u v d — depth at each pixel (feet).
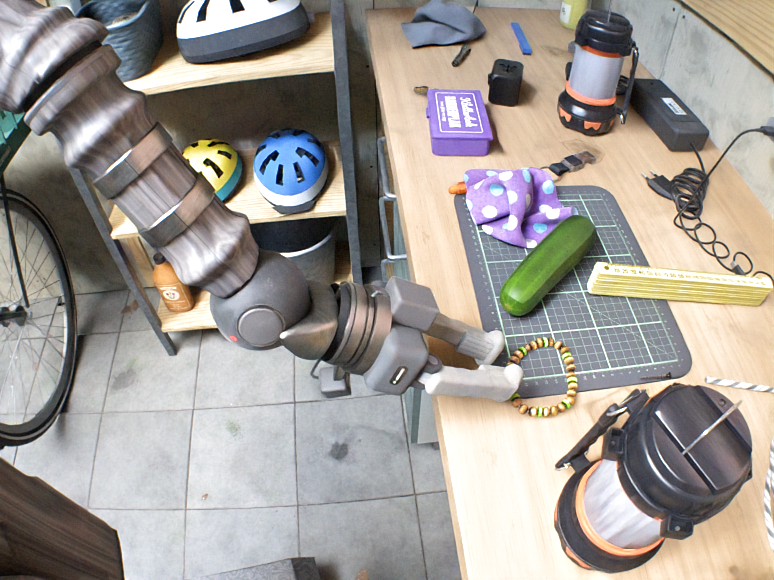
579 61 2.268
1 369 4.804
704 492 0.781
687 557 1.219
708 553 1.219
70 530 1.309
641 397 1.006
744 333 1.714
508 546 1.276
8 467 1.094
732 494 0.792
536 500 1.357
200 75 2.923
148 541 3.805
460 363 1.648
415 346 1.227
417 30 3.067
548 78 2.886
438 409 1.556
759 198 2.237
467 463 1.433
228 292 1.084
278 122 4.253
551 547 1.269
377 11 3.540
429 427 4.045
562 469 1.415
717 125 2.486
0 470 1.049
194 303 4.829
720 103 2.423
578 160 2.291
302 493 4.168
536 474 1.407
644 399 1.004
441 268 1.905
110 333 5.174
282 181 4.085
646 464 0.845
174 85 2.887
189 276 1.034
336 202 3.917
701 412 0.875
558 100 2.513
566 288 1.834
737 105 2.286
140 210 0.947
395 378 1.242
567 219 1.821
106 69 0.818
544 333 1.709
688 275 1.731
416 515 4.063
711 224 2.095
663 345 1.673
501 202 2.019
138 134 0.899
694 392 0.903
